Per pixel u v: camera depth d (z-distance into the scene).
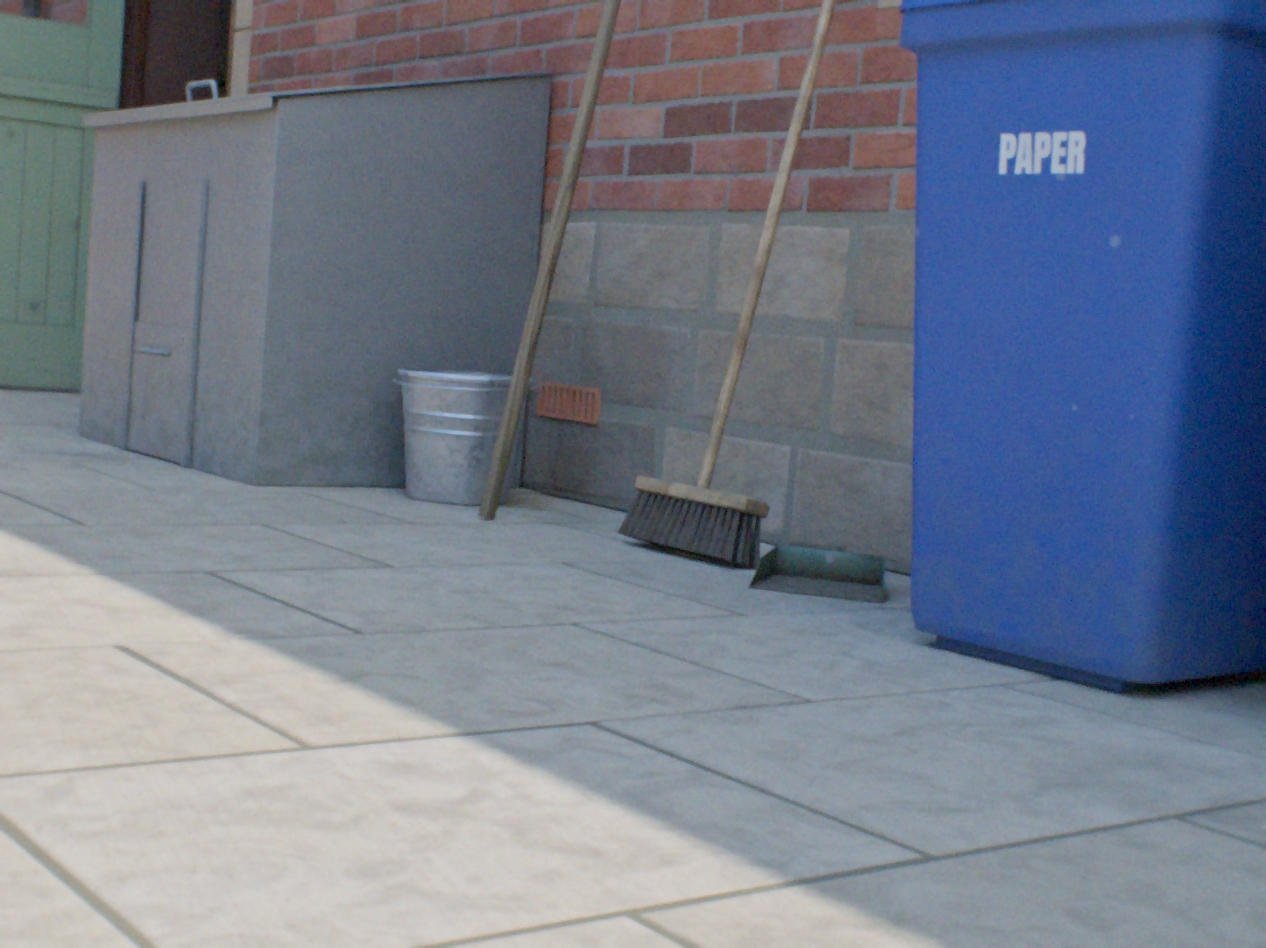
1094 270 2.054
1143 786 1.640
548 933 1.117
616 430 3.691
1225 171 1.978
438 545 2.898
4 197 5.729
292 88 4.896
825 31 3.075
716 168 3.442
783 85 3.293
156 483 3.448
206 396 3.741
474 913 1.143
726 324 3.417
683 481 3.513
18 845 1.206
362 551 2.754
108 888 1.132
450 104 3.729
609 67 3.728
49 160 5.790
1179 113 1.957
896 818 1.455
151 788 1.367
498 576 2.608
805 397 3.236
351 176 3.606
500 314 3.867
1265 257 2.062
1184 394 2.001
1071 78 2.061
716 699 1.869
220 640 1.970
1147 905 1.281
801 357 3.246
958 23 2.162
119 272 4.141
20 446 3.965
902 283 3.046
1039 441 2.130
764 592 2.671
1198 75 1.941
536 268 3.933
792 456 3.262
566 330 3.840
